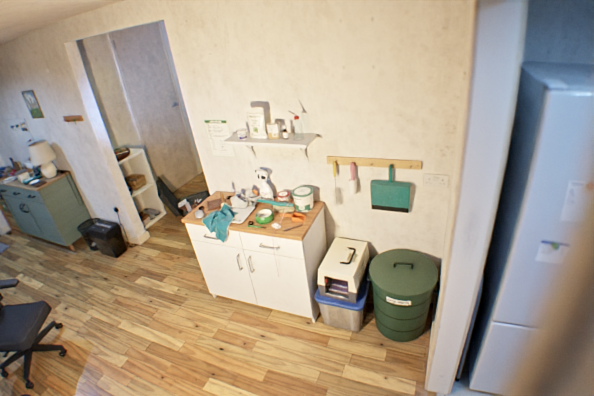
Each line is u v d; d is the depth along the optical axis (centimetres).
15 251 357.9
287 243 206.0
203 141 246.6
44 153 306.3
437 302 211.8
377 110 188.8
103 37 329.7
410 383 191.7
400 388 189.7
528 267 129.1
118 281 299.2
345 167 214.6
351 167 207.0
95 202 345.0
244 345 228.1
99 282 299.6
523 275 131.7
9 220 394.8
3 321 202.7
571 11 128.5
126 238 353.5
